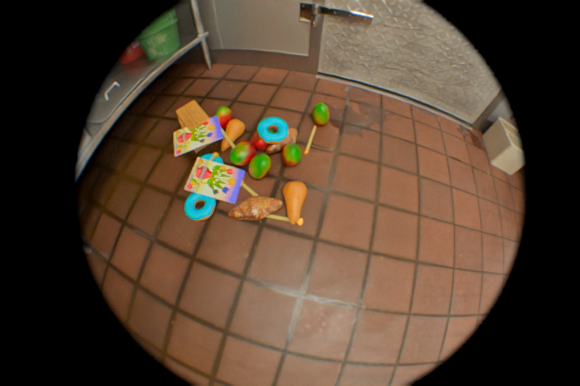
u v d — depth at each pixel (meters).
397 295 0.469
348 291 0.475
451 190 0.632
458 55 0.555
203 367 0.353
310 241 0.534
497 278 0.472
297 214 0.530
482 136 0.795
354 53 0.744
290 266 0.501
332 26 0.656
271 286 0.474
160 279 0.453
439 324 0.421
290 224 0.553
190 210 0.519
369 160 0.668
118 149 0.653
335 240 0.538
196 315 0.421
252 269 0.491
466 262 0.508
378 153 0.685
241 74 0.883
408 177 0.646
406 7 0.481
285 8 0.619
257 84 0.842
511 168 0.666
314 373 0.370
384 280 0.489
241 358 0.380
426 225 0.566
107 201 0.543
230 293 0.458
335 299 0.465
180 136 0.555
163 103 0.782
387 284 0.484
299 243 0.530
